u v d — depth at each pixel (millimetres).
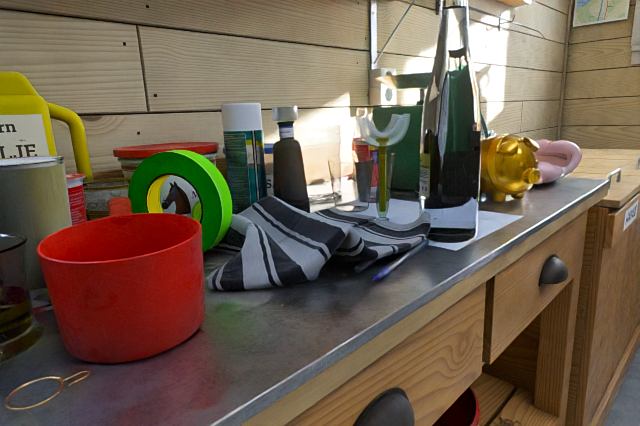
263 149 676
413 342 435
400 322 378
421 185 550
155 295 302
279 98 959
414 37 1304
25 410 262
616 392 1361
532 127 2140
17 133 488
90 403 265
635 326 1626
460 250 517
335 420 356
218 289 422
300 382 291
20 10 610
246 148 651
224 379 283
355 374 339
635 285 1470
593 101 2314
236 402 260
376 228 585
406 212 714
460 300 503
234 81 870
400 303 383
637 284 1505
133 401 265
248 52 885
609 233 968
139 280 293
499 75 1779
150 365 303
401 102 1301
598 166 1447
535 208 707
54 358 318
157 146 683
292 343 324
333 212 689
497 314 598
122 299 292
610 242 970
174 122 790
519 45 1885
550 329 1006
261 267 429
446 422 1010
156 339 311
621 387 1566
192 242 329
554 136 2411
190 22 787
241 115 639
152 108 757
